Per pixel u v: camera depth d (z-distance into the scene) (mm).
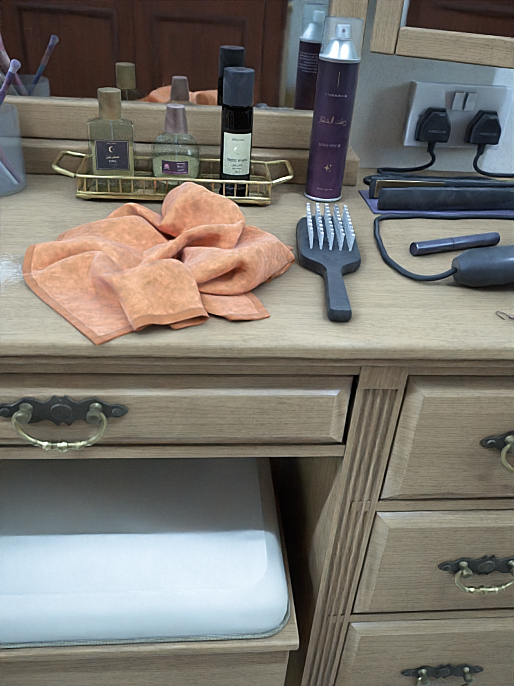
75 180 818
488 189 796
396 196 776
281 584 696
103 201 759
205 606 664
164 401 548
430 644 796
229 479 811
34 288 556
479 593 719
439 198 787
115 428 560
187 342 504
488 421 592
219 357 514
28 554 693
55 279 564
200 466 828
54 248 588
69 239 620
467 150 962
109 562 691
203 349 507
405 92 907
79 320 517
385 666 817
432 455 611
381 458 616
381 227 746
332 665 819
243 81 717
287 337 519
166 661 701
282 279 610
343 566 704
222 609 666
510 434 600
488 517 676
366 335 530
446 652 810
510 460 623
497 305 593
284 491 1009
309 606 783
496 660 831
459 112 900
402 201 781
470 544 692
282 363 531
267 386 553
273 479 890
